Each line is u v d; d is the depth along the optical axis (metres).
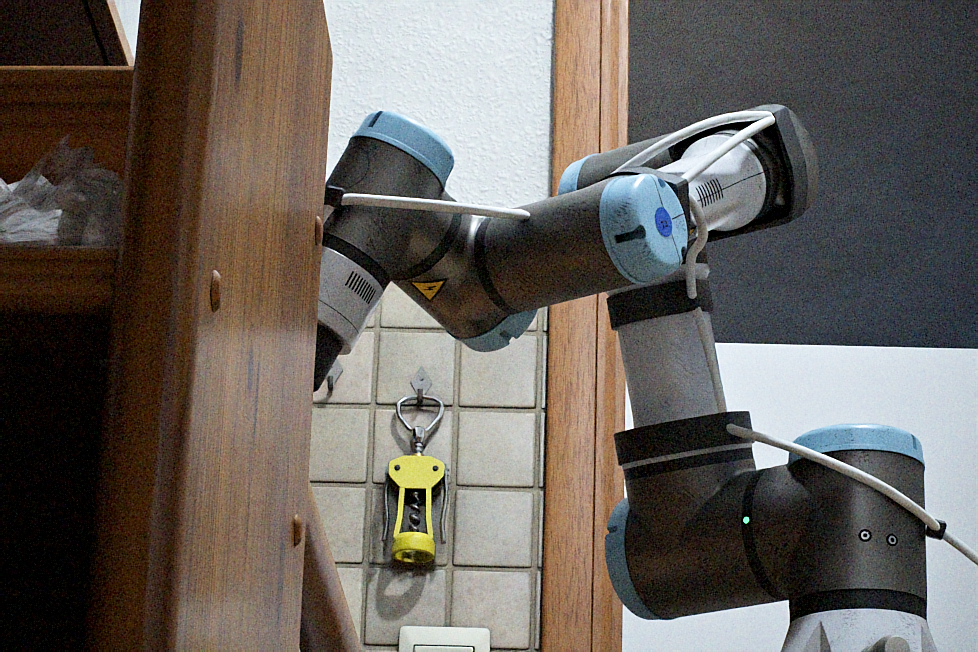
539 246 1.465
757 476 1.629
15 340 0.672
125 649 0.608
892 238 4.910
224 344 0.695
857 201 4.747
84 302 0.651
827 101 4.347
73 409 0.726
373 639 2.204
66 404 0.722
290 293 0.858
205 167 0.660
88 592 0.619
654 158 1.658
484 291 1.495
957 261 5.010
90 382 0.703
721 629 2.572
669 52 4.194
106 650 0.608
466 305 1.509
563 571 2.212
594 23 2.408
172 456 0.628
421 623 2.208
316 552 1.089
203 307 0.653
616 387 2.280
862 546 1.555
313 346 0.940
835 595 1.549
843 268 5.065
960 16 4.030
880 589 1.547
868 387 2.665
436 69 2.412
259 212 0.768
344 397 2.287
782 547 1.592
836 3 4.007
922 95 4.309
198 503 0.650
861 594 1.545
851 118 4.407
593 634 2.191
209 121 0.665
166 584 0.617
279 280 0.825
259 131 0.763
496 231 1.488
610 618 2.200
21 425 0.742
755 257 5.026
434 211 1.476
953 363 2.673
